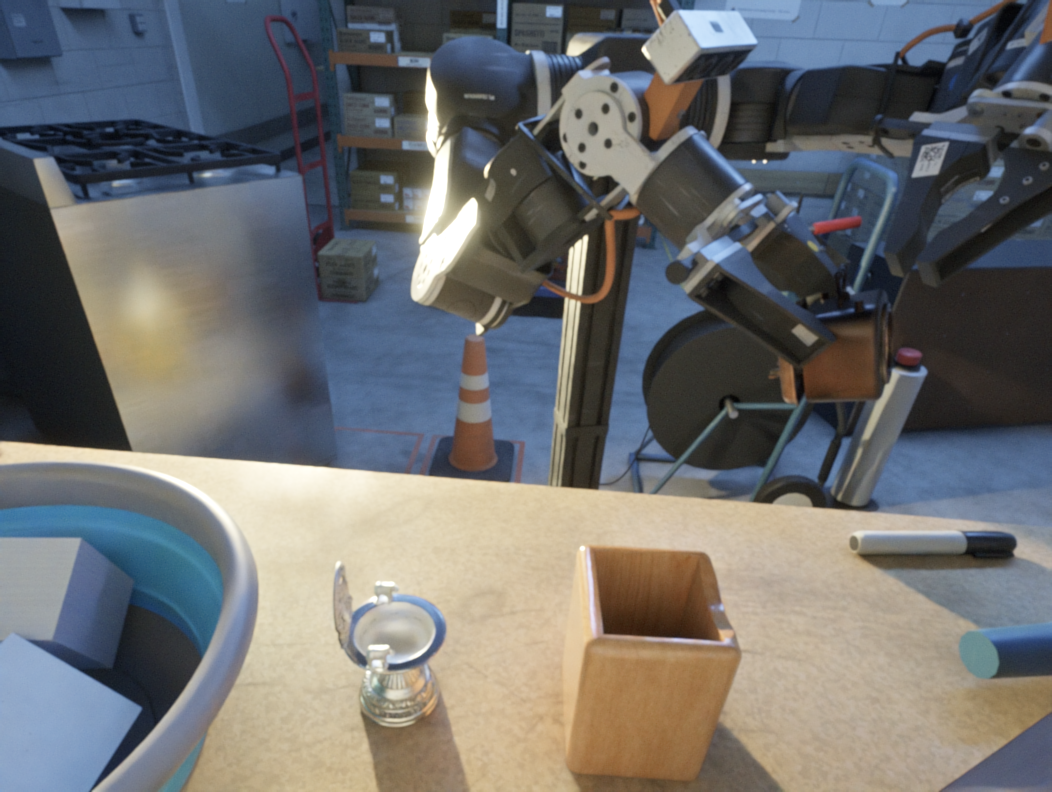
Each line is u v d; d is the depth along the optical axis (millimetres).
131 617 430
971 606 488
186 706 268
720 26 377
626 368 2937
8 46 3292
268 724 387
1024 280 2239
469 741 382
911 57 4330
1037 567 527
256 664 423
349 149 4629
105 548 420
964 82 522
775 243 443
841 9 4225
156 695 397
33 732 298
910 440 2486
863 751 386
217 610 371
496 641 445
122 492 404
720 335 1797
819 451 2399
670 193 408
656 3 386
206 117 5277
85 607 362
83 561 359
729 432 1962
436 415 2527
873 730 398
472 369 2018
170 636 419
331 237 3648
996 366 2428
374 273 3636
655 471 2255
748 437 1965
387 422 2470
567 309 854
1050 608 489
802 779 370
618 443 2400
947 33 4244
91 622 368
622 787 362
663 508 576
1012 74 383
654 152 435
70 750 305
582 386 877
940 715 408
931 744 391
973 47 522
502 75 646
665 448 2013
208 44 5230
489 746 380
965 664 424
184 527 393
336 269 3424
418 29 4496
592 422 902
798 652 446
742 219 449
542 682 418
